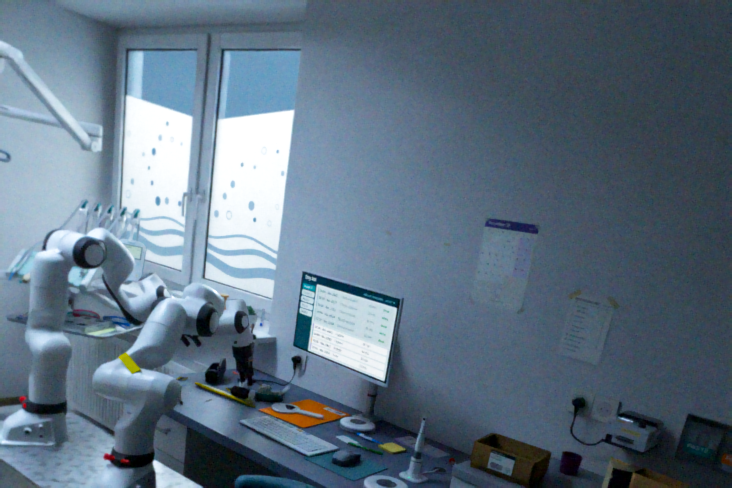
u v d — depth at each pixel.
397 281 2.563
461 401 2.461
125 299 2.391
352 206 2.646
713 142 1.836
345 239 2.692
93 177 3.949
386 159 2.514
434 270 2.452
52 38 3.542
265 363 3.093
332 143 2.663
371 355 2.287
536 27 2.093
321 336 2.458
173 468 2.478
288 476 2.053
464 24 2.241
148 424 1.865
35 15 3.445
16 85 3.477
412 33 2.368
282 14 2.897
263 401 2.662
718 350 1.903
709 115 1.833
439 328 2.475
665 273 1.961
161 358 1.902
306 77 2.697
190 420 2.326
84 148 3.055
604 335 2.097
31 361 4.000
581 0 1.998
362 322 2.301
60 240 2.067
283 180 3.166
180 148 3.602
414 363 2.568
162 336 1.895
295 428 2.380
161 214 3.789
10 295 3.784
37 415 2.144
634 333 2.041
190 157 3.523
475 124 2.268
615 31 1.951
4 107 2.524
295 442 2.232
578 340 2.151
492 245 2.292
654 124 1.922
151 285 2.450
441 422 2.530
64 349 2.056
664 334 1.987
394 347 2.216
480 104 2.247
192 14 3.178
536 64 2.110
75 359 3.829
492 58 2.197
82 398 3.856
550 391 2.238
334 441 2.353
